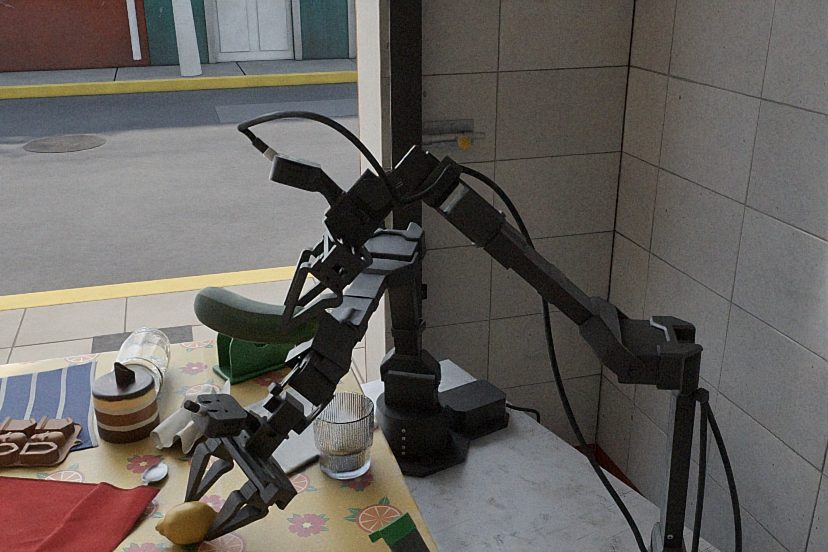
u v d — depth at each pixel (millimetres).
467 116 1904
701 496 891
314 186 834
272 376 1361
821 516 1510
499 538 1261
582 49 1924
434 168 838
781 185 1518
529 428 1546
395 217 1859
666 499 941
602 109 1992
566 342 2202
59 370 1379
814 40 1404
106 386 1178
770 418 1616
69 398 1297
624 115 2032
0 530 1004
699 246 1779
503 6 1837
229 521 948
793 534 1588
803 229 1477
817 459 1504
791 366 1544
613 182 2071
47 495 1068
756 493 1682
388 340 2053
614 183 2072
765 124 1542
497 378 2182
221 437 904
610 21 1919
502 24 1851
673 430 902
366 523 1015
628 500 1345
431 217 1968
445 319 2076
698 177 1756
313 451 1147
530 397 2233
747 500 1713
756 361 1639
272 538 990
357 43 1996
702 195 1750
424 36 1813
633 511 1319
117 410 1159
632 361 846
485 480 1397
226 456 1011
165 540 988
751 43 1555
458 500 1347
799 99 1451
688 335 901
